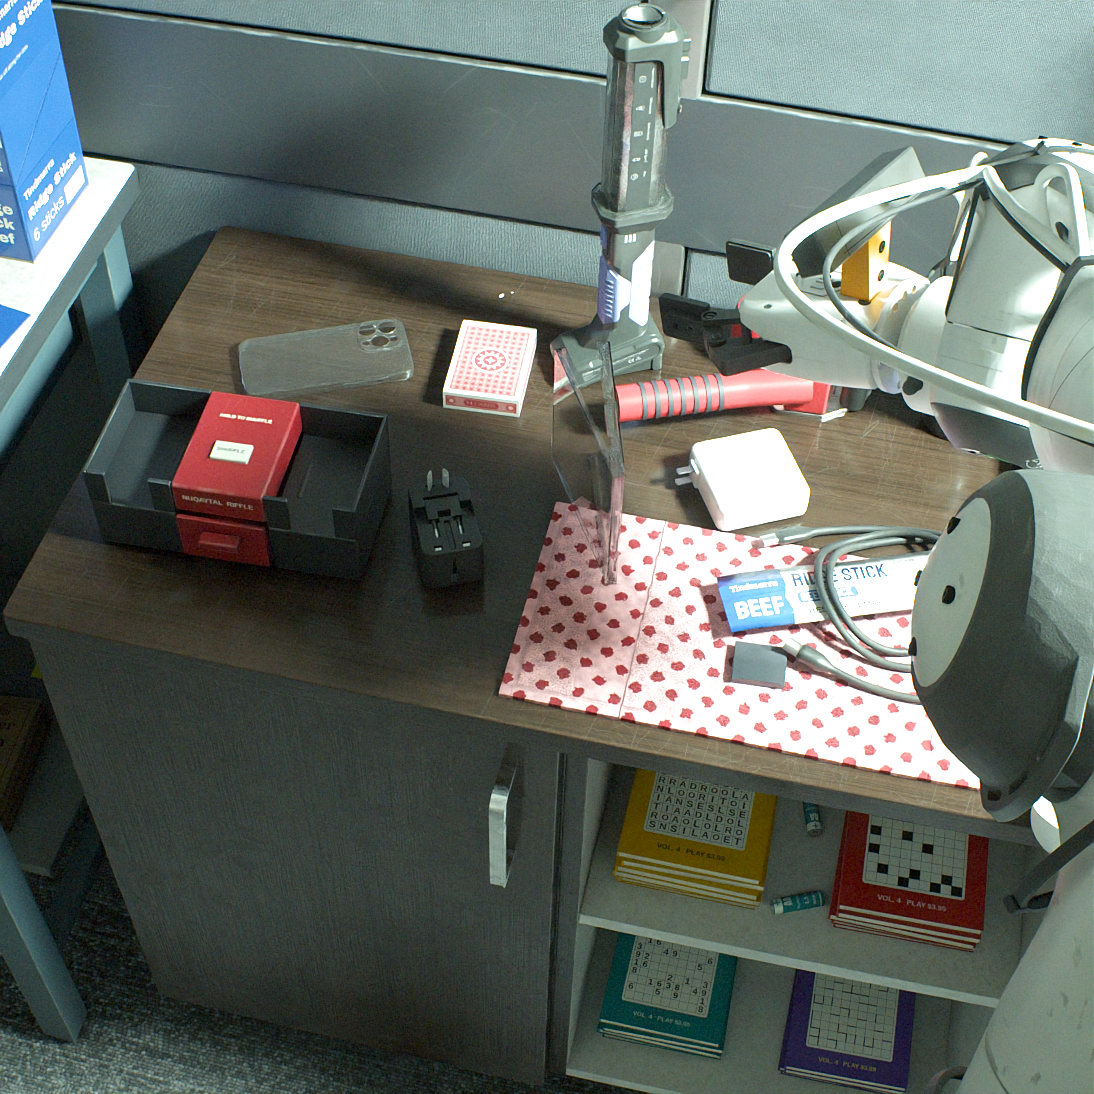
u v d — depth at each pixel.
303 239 1.566
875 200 0.827
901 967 1.471
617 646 1.256
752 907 1.505
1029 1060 0.497
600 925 1.507
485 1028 1.674
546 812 1.332
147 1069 1.845
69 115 1.448
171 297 1.675
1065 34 1.243
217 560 1.305
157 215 1.595
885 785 1.186
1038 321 0.880
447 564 1.274
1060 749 0.506
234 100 1.466
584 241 1.504
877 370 1.049
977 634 0.525
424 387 1.439
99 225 1.483
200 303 1.503
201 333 1.477
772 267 1.162
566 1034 1.689
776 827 1.564
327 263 1.544
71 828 1.838
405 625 1.269
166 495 1.253
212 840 1.501
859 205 0.818
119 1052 1.857
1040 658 0.512
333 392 1.432
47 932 1.710
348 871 1.484
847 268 1.050
